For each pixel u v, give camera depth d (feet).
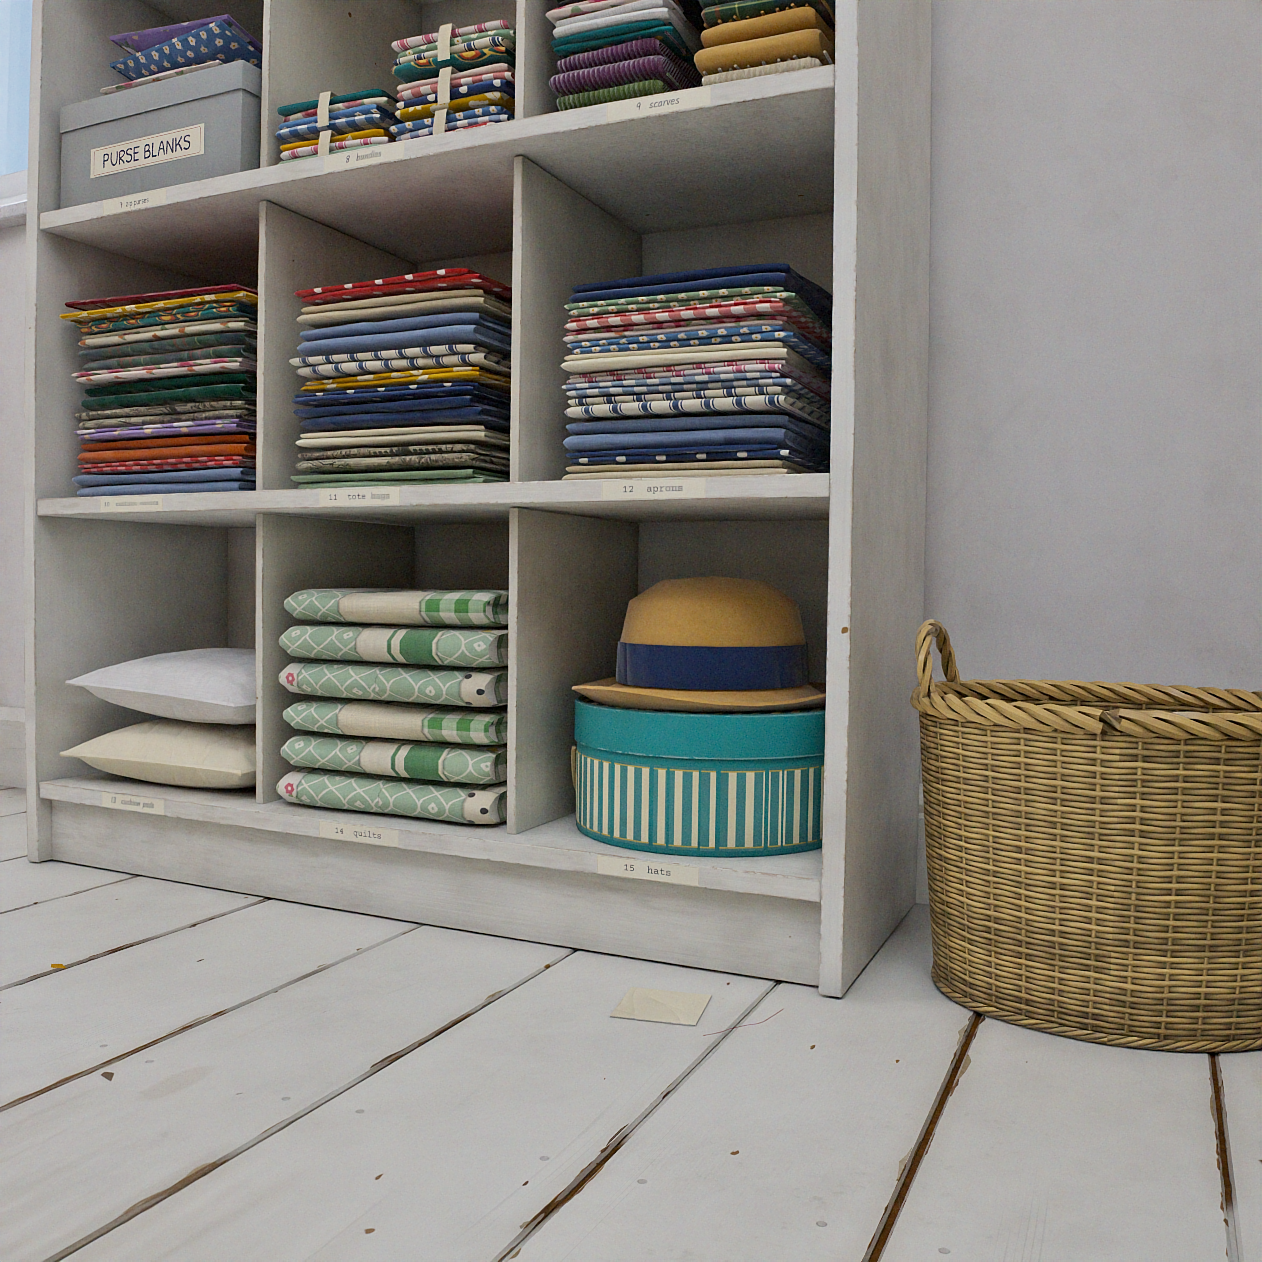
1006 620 4.051
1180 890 2.743
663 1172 2.210
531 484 3.525
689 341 3.440
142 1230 1.959
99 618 4.749
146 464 4.353
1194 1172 2.197
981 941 3.033
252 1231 1.970
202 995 3.119
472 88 3.702
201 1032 2.856
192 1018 2.950
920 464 3.968
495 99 3.703
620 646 3.748
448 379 3.804
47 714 4.529
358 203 4.120
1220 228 3.720
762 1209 2.077
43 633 4.503
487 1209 2.065
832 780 3.152
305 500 3.891
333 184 3.919
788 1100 2.534
